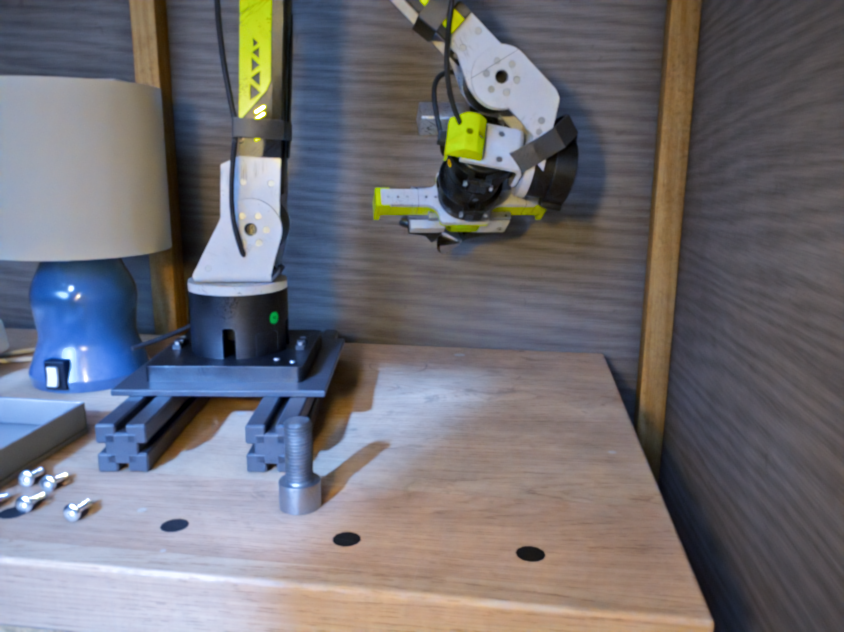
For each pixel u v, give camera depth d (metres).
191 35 0.951
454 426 0.675
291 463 0.503
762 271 0.591
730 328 0.672
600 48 0.886
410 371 0.847
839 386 0.443
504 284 0.968
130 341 0.800
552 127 0.651
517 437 0.650
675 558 0.455
